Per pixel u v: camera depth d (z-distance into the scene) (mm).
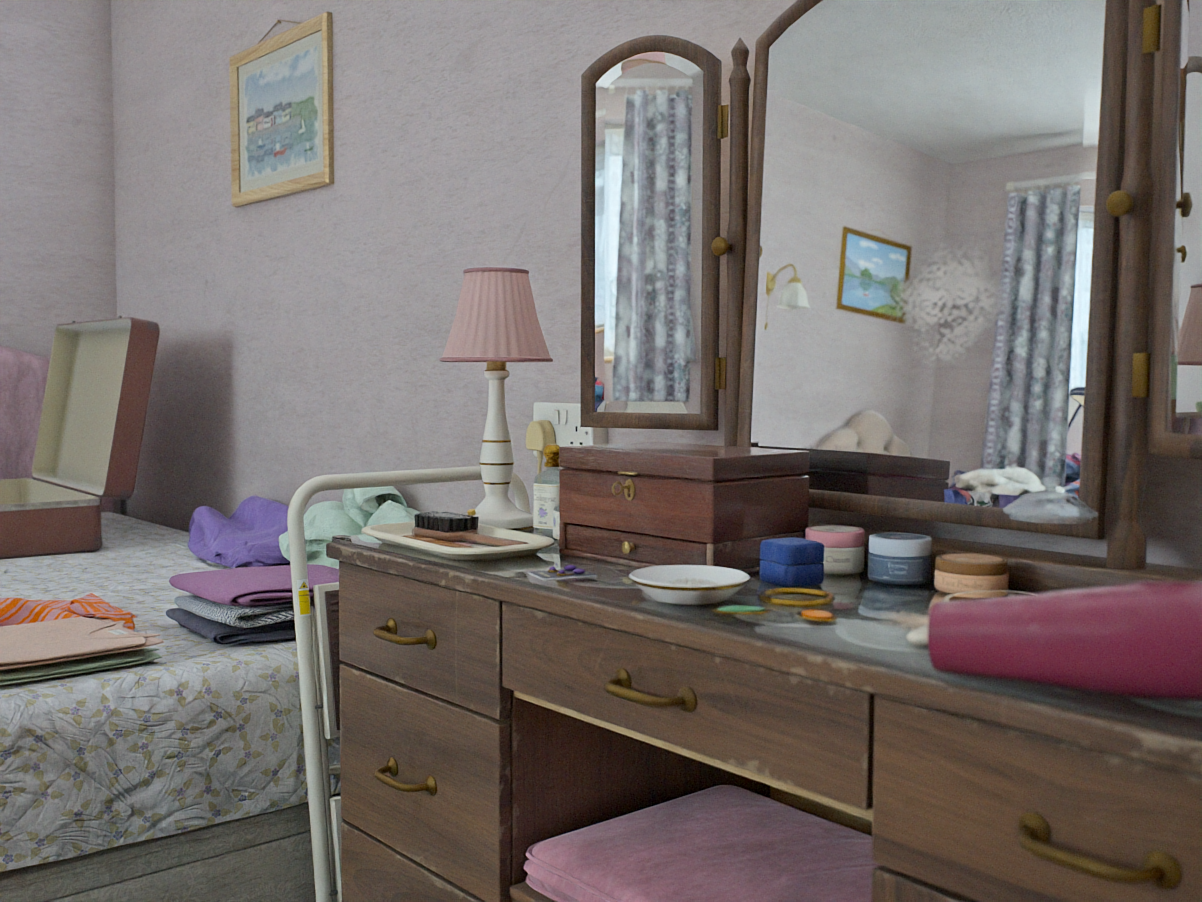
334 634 1654
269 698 1642
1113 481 1125
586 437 1809
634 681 1105
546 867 1237
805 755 953
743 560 1256
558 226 1893
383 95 2280
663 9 1697
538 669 1216
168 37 3065
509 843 1288
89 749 1490
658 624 1060
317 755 1630
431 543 1367
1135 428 1109
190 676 1588
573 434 1832
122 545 2715
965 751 843
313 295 2521
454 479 1820
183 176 3024
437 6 2130
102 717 1498
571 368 1881
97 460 2872
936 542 1290
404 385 2259
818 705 942
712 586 1069
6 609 1802
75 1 3311
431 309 2180
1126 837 757
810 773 950
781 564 1184
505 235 2000
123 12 3299
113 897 1547
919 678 859
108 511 3363
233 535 2484
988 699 814
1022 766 810
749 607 1048
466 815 1325
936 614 838
